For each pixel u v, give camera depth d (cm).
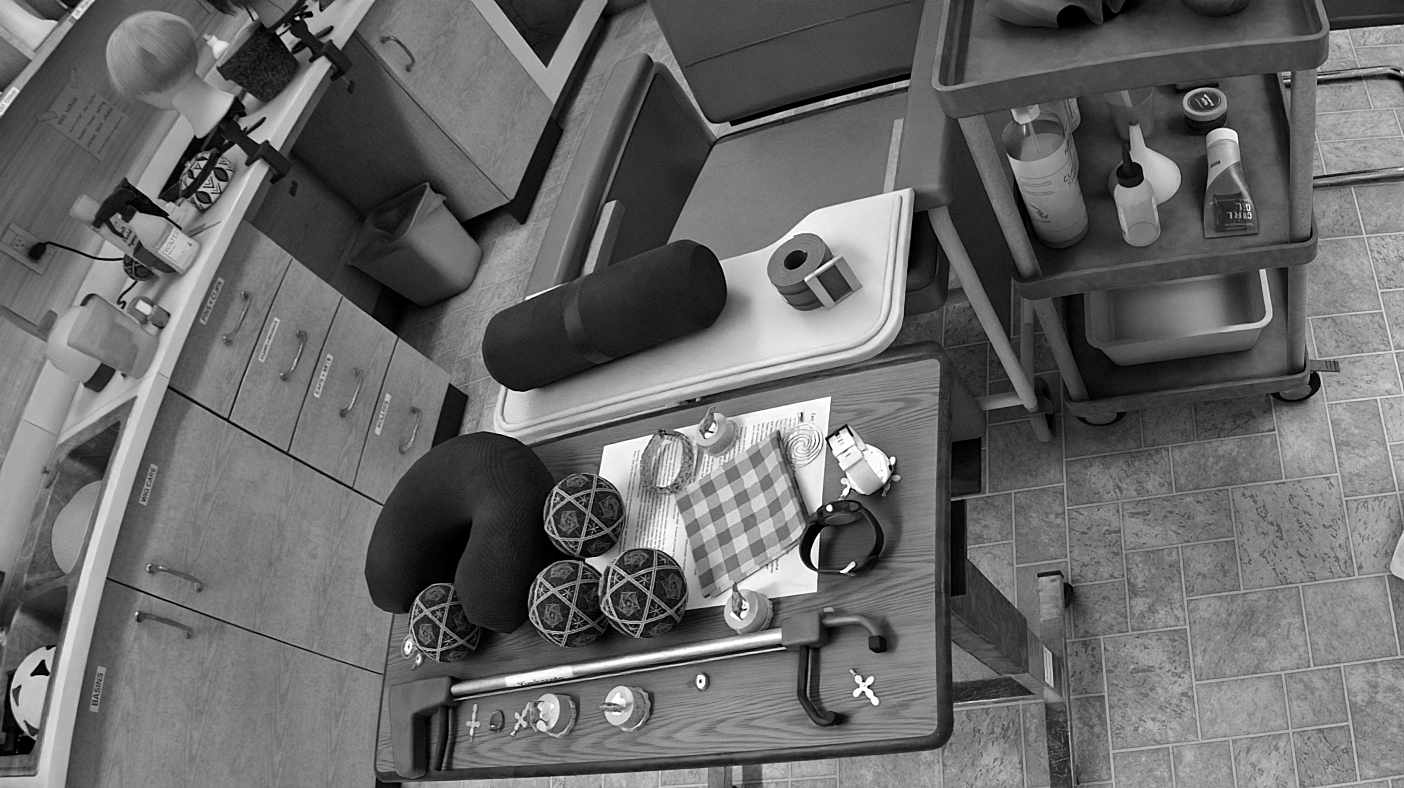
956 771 142.8
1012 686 137.3
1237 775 140.9
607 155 103.8
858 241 89.5
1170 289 155.1
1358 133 185.6
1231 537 154.4
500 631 69.2
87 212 72.4
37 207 72.2
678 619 71.5
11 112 62.2
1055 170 103.1
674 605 69.8
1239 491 157.2
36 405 77.2
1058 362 134.2
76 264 83.6
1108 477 159.2
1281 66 82.7
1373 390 162.9
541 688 72.2
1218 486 157.7
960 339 171.1
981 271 119.4
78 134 78.0
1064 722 135.1
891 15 118.0
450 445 71.5
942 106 82.5
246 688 103.3
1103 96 128.1
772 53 118.9
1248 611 149.9
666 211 125.0
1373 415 161.1
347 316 132.1
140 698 79.2
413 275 176.4
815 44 119.4
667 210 125.3
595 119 105.8
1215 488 157.6
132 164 93.2
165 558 86.8
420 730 69.9
